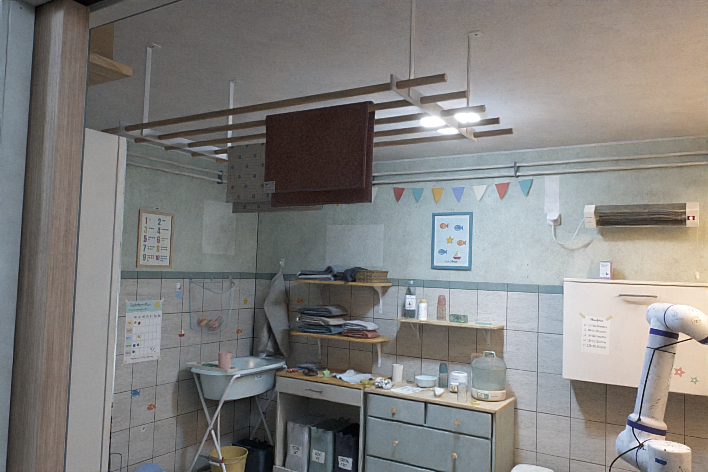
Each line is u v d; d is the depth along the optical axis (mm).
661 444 2324
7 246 780
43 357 760
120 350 3720
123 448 3739
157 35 2035
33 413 761
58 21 789
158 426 3983
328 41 2039
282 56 2200
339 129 1723
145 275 3888
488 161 3834
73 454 986
